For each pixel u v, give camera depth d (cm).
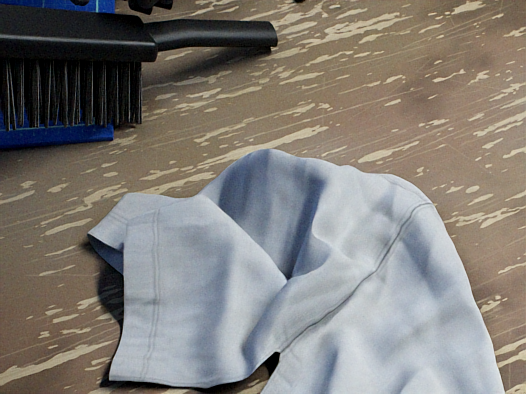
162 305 58.0
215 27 69.4
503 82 73.6
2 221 62.3
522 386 56.6
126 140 67.5
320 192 58.9
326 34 76.1
